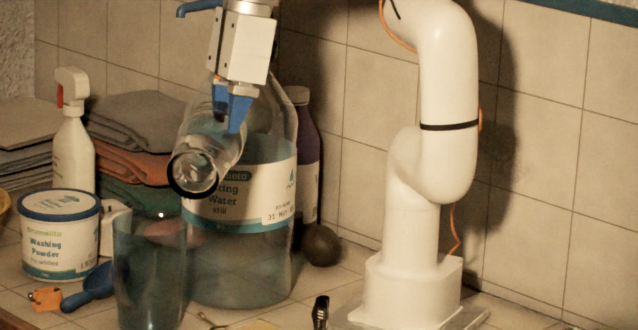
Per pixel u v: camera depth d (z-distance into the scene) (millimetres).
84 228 2375
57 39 3079
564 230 2293
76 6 3015
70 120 2553
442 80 2044
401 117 2477
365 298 2267
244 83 2024
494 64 2325
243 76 2020
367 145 2541
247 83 2025
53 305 2289
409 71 2446
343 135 2575
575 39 2212
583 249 2275
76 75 2513
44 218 2346
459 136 2074
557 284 2321
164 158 2676
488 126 2356
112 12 2939
